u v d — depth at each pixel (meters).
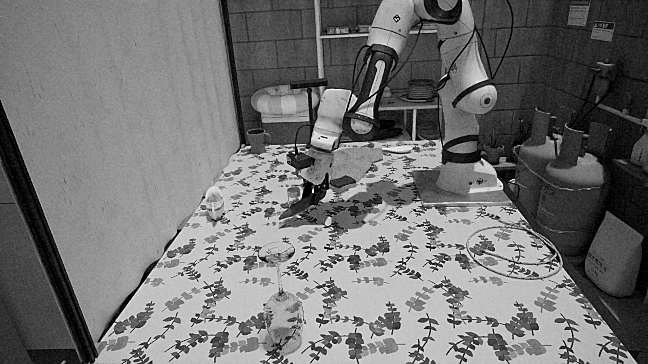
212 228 1.304
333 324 0.893
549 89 2.950
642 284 2.087
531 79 3.045
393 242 1.175
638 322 1.908
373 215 1.325
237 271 1.088
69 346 1.329
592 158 2.186
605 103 2.328
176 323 0.922
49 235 0.719
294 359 0.812
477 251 1.113
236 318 0.926
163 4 1.240
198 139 1.480
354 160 1.700
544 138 2.481
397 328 0.873
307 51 3.012
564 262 1.054
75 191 0.842
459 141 1.340
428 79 2.897
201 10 1.540
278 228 1.282
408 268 1.061
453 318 0.891
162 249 1.183
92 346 0.828
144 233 1.104
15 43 0.700
